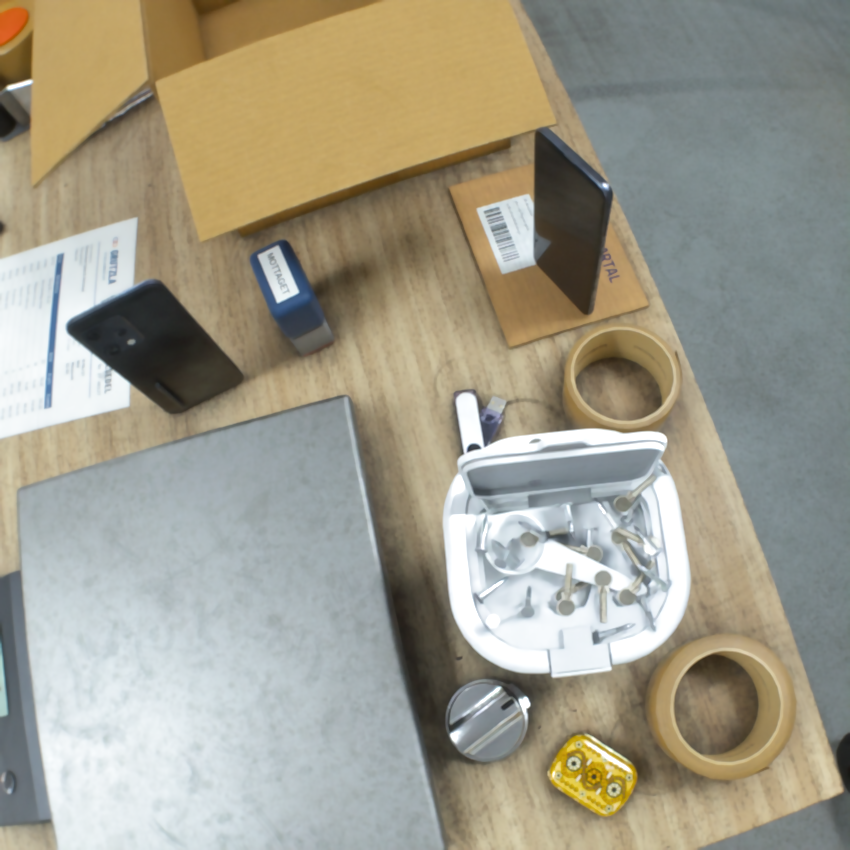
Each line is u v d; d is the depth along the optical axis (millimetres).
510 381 568
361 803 447
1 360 587
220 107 428
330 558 488
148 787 450
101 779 451
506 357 573
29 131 661
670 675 463
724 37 1777
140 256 609
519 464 331
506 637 365
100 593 484
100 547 493
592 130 1688
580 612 367
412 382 569
